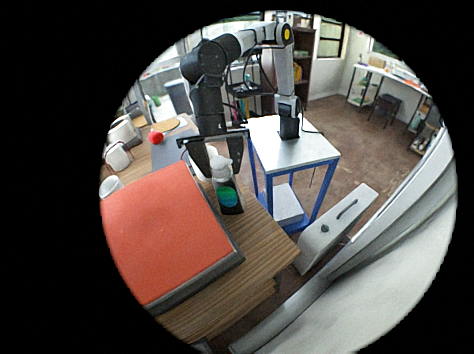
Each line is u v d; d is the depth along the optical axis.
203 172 0.336
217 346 0.742
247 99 2.252
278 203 1.100
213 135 0.305
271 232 0.398
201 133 0.292
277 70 0.483
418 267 0.217
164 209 0.298
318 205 0.902
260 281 0.324
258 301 0.809
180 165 0.385
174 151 0.610
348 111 2.760
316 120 2.464
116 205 0.299
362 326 0.211
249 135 0.324
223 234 0.269
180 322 0.262
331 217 0.726
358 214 0.740
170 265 0.230
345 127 2.346
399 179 1.636
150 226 0.272
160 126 0.743
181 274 0.223
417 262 0.235
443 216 0.266
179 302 0.272
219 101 0.276
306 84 2.384
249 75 2.032
